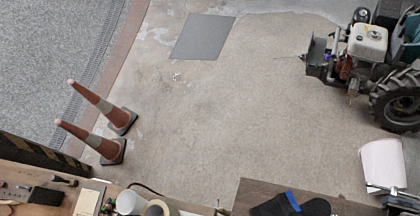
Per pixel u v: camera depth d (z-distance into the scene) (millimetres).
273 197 630
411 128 1459
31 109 1661
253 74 1691
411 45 1036
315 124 1605
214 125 1608
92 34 1801
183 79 1694
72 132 1205
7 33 1775
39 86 1700
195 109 1636
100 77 1715
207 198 1512
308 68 1389
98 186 718
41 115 1653
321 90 1660
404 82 1108
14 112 1653
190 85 1681
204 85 1677
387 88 1170
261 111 1625
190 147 1579
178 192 1521
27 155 1176
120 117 1523
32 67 1730
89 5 1852
